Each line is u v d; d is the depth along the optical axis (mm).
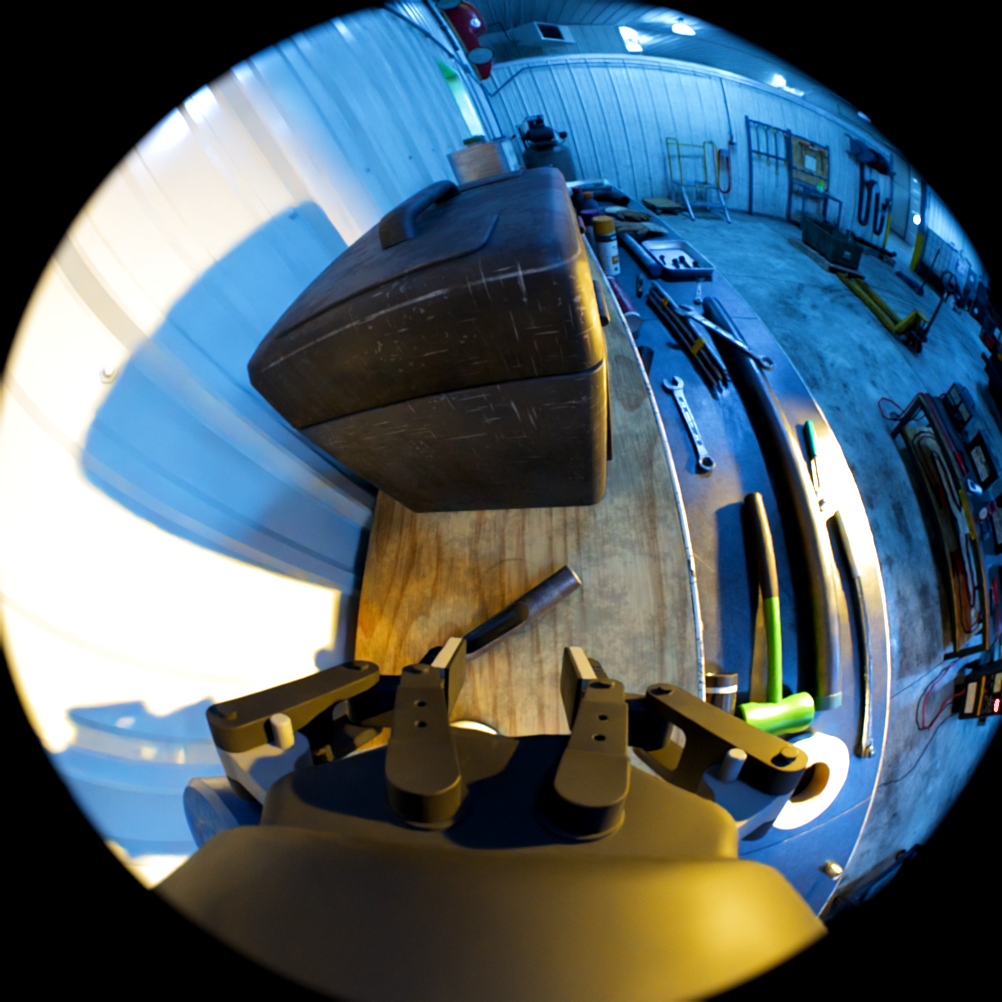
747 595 415
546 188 126
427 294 98
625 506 249
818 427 474
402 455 198
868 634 292
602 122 2055
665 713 76
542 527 260
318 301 117
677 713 72
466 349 120
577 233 100
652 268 769
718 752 55
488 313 104
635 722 83
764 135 1291
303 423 165
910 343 1214
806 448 468
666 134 2012
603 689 90
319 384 137
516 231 93
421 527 291
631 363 308
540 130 1942
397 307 103
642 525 239
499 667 223
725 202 2824
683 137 1972
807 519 385
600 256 781
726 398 559
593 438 171
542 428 164
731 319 590
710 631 412
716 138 1774
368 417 160
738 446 514
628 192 3140
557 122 2146
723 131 1593
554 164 2394
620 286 734
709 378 576
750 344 599
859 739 230
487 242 93
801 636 357
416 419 162
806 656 341
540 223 93
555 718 198
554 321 105
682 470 527
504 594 246
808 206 2136
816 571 353
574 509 259
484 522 276
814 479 442
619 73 1120
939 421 685
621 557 234
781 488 459
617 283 733
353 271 123
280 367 125
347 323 108
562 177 169
